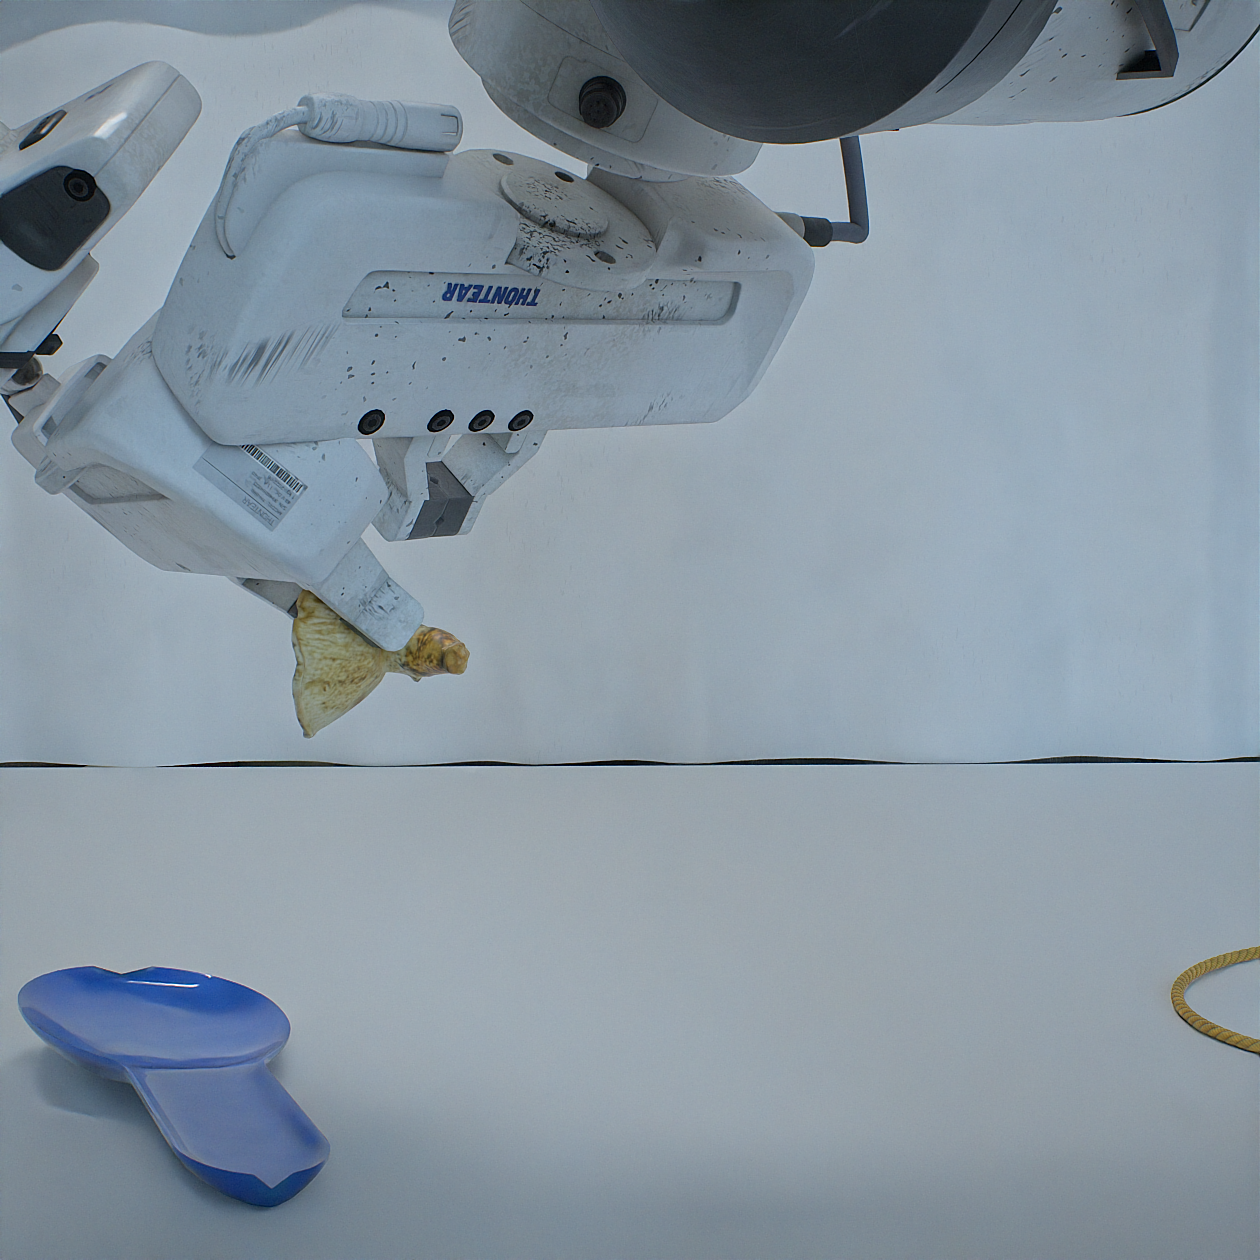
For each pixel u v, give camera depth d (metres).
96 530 1.384
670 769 1.327
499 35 0.443
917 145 1.302
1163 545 1.313
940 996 0.731
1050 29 0.331
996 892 0.912
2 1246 0.502
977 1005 0.717
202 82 1.363
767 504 1.351
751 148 0.468
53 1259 0.493
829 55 0.308
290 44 1.354
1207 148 1.284
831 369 1.338
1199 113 1.283
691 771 1.316
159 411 0.472
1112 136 1.302
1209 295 1.292
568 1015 0.716
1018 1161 0.552
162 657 1.385
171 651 1.387
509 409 0.519
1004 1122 0.586
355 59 1.337
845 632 1.353
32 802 1.236
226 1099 0.595
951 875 0.954
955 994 0.734
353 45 1.337
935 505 1.317
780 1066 0.648
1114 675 1.336
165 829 1.128
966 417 1.312
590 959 0.800
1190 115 1.284
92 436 0.472
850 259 1.327
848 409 1.337
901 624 1.330
